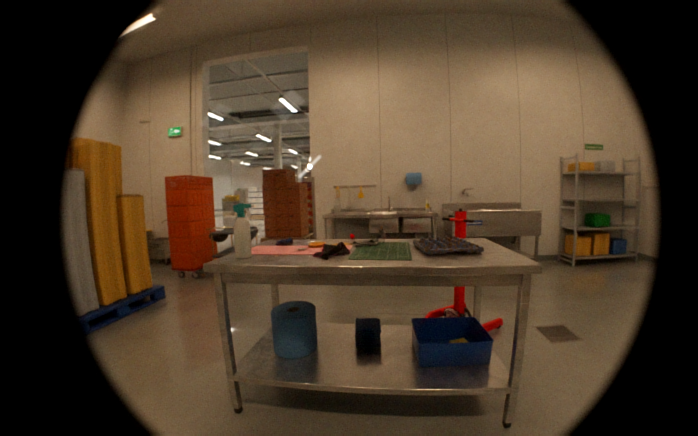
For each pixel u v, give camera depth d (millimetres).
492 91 4045
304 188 6957
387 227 3907
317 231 4559
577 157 3596
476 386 1137
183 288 3266
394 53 4158
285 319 1392
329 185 4466
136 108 4759
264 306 2737
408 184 4322
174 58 4578
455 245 1264
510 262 1072
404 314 2490
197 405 1304
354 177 4408
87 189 2096
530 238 4181
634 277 2947
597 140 3909
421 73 4143
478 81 4055
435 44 4074
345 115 4334
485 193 4201
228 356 1238
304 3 3723
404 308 2625
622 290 2604
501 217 3566
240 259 1259
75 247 1893
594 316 2128
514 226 3556
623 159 3847
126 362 1599
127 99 4770
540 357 1662
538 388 1366
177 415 1202
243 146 19527
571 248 3860
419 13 4029
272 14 3927
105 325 2079
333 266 1108
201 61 4523
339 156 4404
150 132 4761
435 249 1257
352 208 4457
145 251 2742
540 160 4056
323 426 1216
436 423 1208
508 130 4073
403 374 1263
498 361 1310
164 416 1173
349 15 4080
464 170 4207
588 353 1608
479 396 1370
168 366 1634
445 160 4225
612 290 2654
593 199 3620
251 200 16632
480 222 3603
